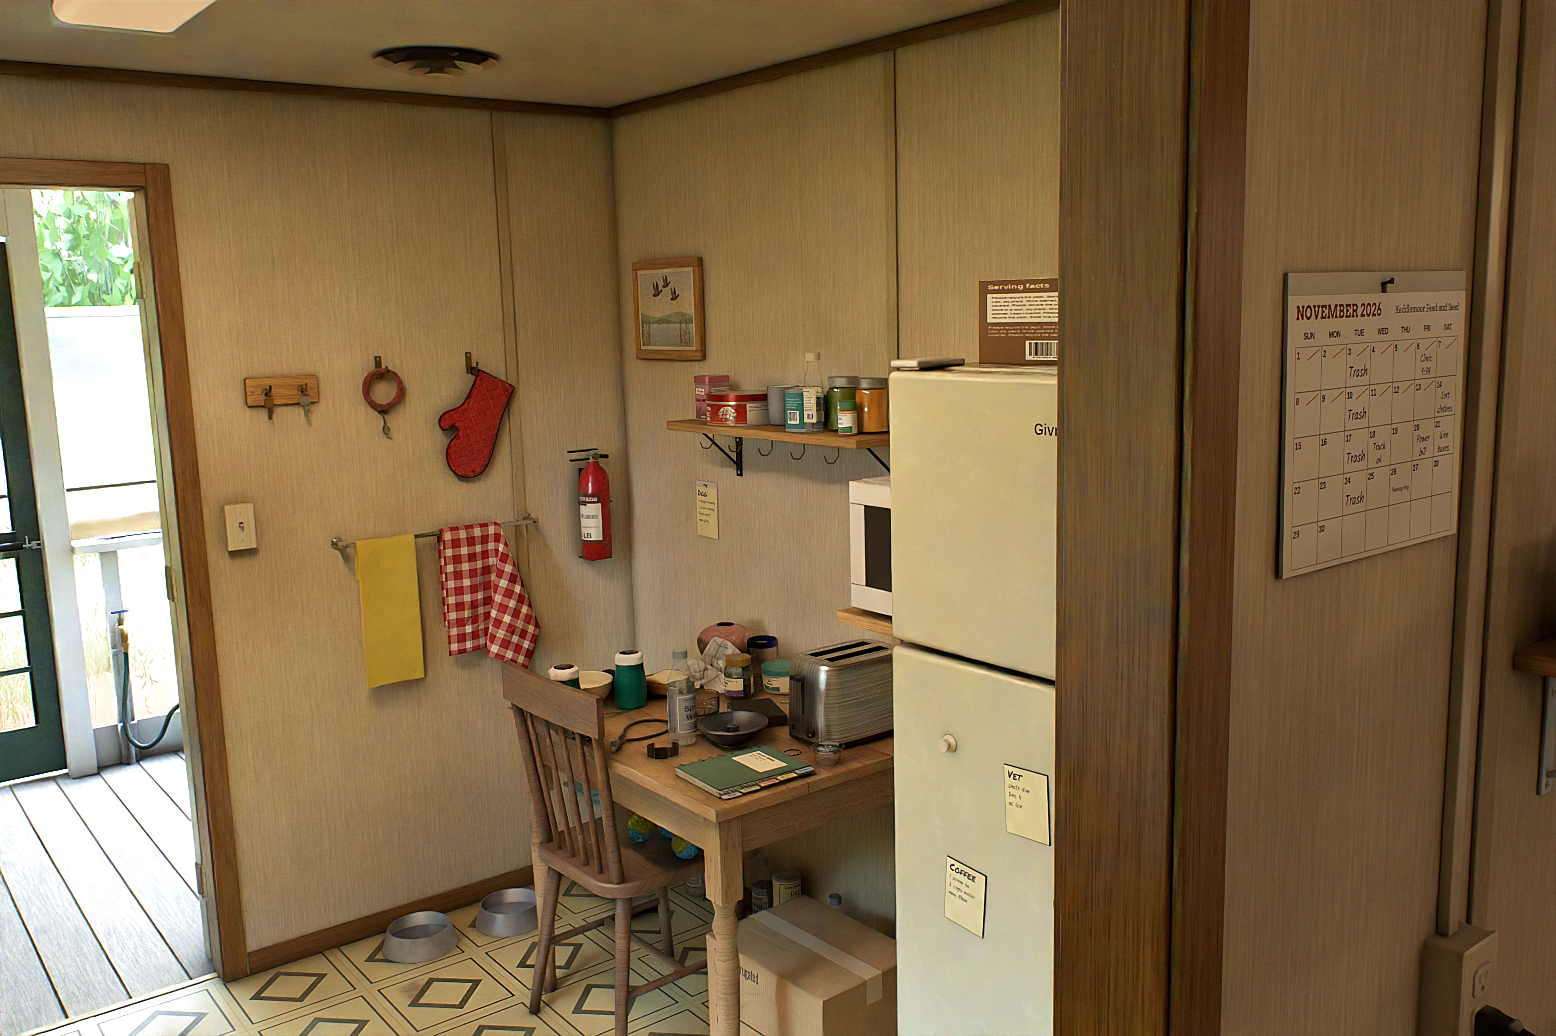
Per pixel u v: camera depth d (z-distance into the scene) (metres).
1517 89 1.171
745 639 3.470
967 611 1.877
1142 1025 1.003
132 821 4.564
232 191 3.242
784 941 2.952
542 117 3.730
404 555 3.549
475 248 3.649
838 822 3.400
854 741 2.884
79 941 3.688
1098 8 0.925
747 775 2.678
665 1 2.522
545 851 3.115
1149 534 0.944
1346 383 1.039
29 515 4.902
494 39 2.830
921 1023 2.066
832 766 2.771
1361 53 1.011
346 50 2.904
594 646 4.027
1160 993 0.986
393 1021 3.225
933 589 1.927
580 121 3.804
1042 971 1.843
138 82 3.072
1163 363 0.918
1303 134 0.974
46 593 4.965
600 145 3.853
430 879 3.773
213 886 3.400
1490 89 1.130
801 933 2.986
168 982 3.445
